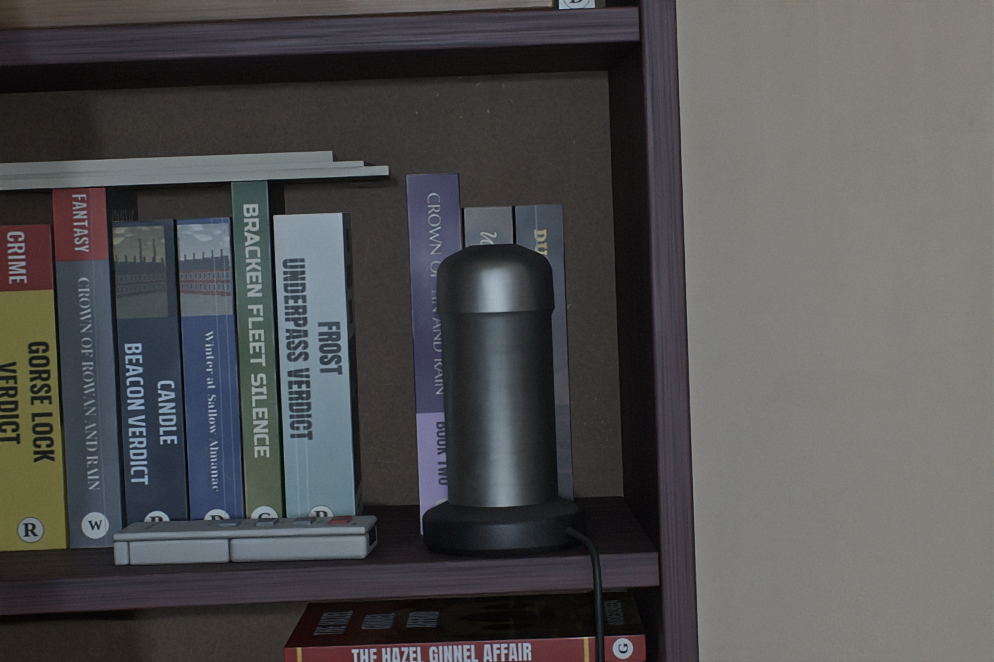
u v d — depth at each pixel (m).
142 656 1.367
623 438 1.350
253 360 1.226
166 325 1.233
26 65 1.123
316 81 1.349
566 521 1.157
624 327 1.308
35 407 1.230
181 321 1.230
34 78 1.223
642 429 1.213
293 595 1.138
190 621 1.366
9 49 1.120
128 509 1.238
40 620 1.364
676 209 1.129
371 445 1.363
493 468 1.156
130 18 1.128
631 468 1.299
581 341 1.363
